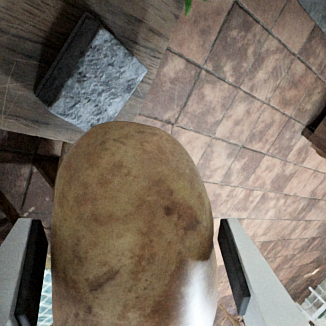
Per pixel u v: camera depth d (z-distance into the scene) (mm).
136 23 358
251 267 96
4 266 80
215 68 1416
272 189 2500
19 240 86
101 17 334
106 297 85
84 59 321
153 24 370
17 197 1260
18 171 1194
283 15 1446
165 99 1368
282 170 2394
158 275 86
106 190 80
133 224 81
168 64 1269
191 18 1200
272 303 88
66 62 325
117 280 83
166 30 383
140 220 81
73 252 82
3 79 318
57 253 86
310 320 6624
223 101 1575
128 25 354
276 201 2689
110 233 80
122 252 81
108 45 326
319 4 1531
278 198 2676
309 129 2221
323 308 5898
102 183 80
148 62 396
